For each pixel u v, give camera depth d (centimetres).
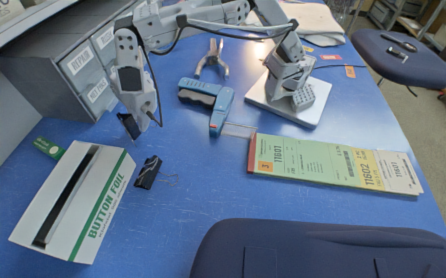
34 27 32.0
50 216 22.2
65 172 24.2
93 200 22.1
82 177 23.2
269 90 35.4
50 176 23.8
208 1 22.5
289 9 71.9
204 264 19.5
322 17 65.0
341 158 31.2
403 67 72.1
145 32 19.5
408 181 28.6
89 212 21.2
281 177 29.6
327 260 19.4
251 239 20.7
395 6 245.7
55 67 25.8
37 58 24.8
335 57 53.6
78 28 31.7
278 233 21.2
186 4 21.6
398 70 71.4
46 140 32.1
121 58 20.4
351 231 21.2
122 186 27.5
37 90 30.5
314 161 30.8
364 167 30.2
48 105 33.5
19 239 18.9
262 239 20.7
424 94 183.9
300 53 27.2
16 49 27.7
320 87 42.2
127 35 19.2
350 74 48.4
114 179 25.3
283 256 19.7
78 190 22.8
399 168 30.1
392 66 72.7
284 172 29.5
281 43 25.2
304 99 36.9
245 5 20.8
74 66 28.7
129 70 21.3
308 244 20.4
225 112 35.6
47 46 27.8
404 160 31.1
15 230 19.4
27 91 31.1
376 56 77.4
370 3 299.8
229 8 19.8
